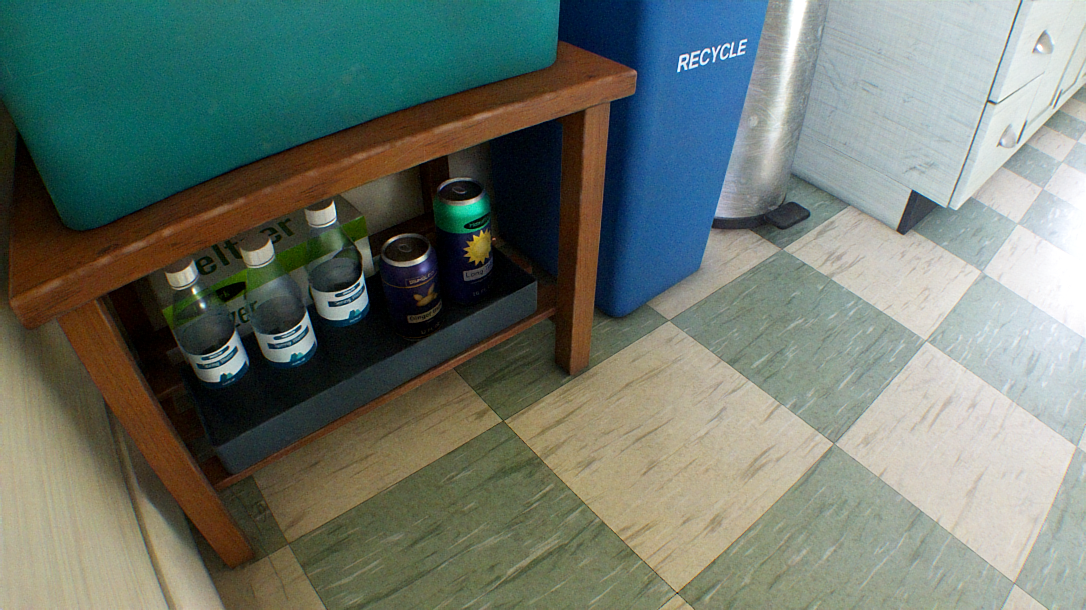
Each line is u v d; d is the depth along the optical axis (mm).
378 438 767
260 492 694
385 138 472
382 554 647
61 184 347
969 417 802
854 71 1085
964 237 1162
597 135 632
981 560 629
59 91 312
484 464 745
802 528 681
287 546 644
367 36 448
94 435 488
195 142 400
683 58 688
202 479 527
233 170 436
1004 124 1019
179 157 397
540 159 888
